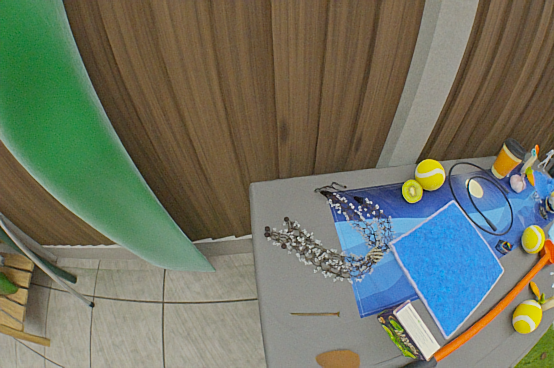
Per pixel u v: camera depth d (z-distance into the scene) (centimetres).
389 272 32.5
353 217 39.3
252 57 33.9
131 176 37.1
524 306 20.3
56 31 13.8
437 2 23.9
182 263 68.1
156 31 26.3
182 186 55.8
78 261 84.7
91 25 20.4
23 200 44.6
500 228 35.5
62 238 68.3
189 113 39.6
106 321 68.0
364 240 36.4
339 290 31.3
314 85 40.4
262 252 35.5
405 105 43.8
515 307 23.9
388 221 37.7
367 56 36.3
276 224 38.8
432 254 33.4
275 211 40.5
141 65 29.7
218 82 36.7
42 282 70.9
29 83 13.5
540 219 35.4
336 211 40.2
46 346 47.5
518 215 37.1
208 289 83.7
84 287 76.2
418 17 29.3
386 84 41.1
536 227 28.2
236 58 33.1
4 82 9.3
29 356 37.0
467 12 23.5
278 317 28.8
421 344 19.3
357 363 23.8
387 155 56.1
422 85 37.4
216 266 90.4
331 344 26.1
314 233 37.6
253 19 28.5
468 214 37.9
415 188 39.0
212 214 69.3
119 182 35.7
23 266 55.8
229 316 77.0
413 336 20.1
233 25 28.4
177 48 29.1
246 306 79.9
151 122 39.0
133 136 40.9
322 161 57.0
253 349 68.9
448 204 39.9
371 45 34.5
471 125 53.2
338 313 28.3
